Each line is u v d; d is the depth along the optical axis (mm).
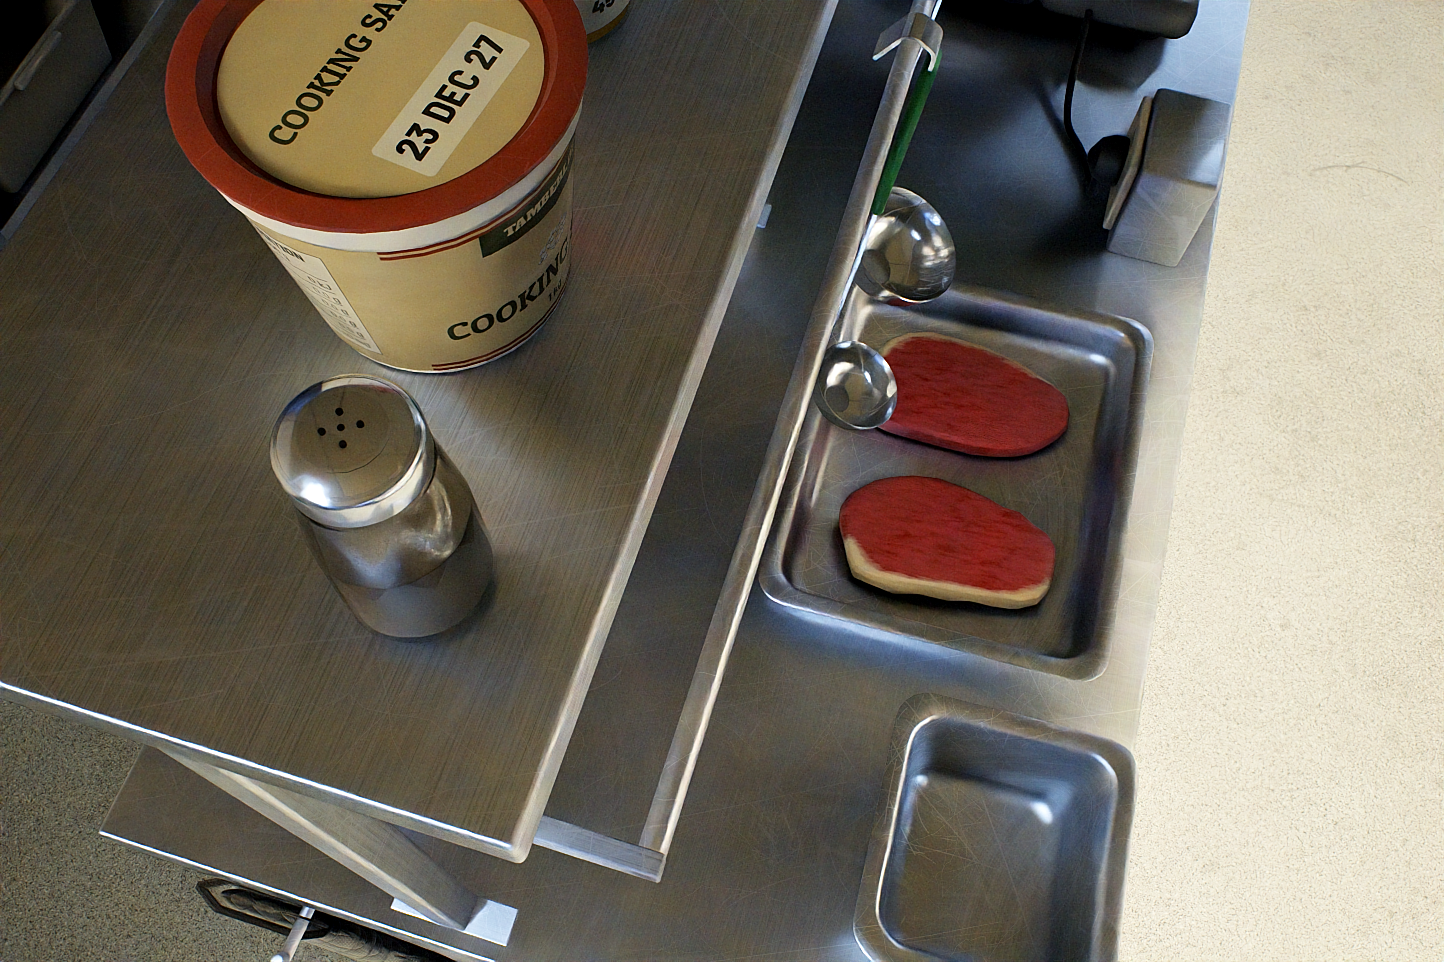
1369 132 2374
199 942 1687
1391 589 1954
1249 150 2348
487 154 355
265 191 342
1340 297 2201
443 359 425
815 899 868
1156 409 1050
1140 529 1000
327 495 310
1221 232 2260
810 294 1096
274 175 350
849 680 939
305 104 362
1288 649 1906
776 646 950
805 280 1102
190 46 366
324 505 310
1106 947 762
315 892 863
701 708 422
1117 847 789
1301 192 2305
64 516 411
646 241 466
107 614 396
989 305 1053
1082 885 814
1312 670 1891
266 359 439
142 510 412
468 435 427
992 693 937
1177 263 1109
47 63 1970
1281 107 2398
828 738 919
